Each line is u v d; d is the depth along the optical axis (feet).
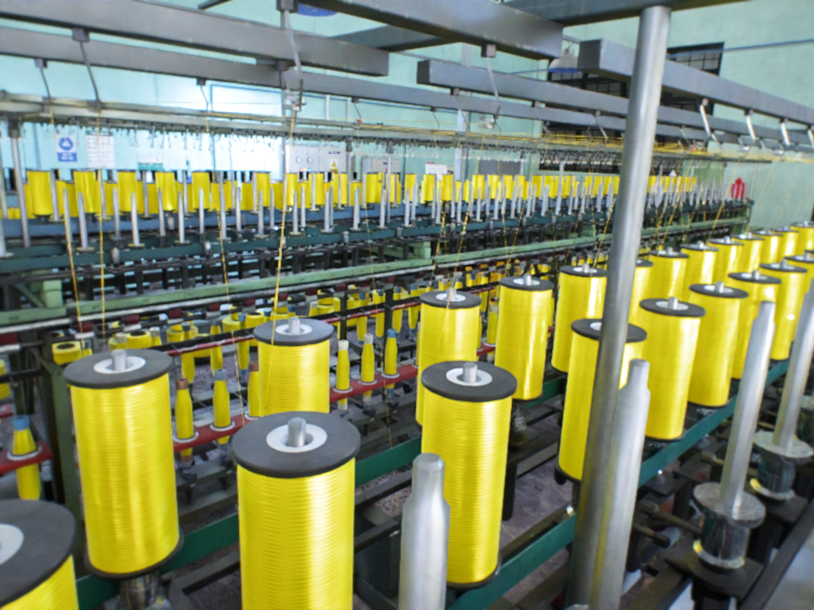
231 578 8.275
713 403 2.891
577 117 4.145
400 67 31.435
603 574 1.158
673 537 3.666
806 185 29.411
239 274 8.624
